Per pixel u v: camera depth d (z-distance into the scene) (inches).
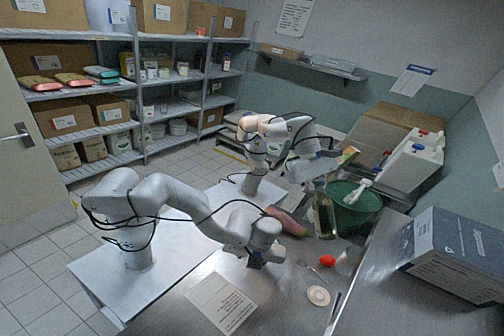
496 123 46.68
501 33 70.88
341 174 71.34
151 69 83.12
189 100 118.36
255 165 52.30
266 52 99.09
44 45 65.09
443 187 46.98
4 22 50.42
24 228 65.44
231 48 118.28
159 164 109.86
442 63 81.09
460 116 77.86
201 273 36.67
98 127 83.13
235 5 106.34
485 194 32.16
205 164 115.79
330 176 73.40
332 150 25.87
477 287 16.64
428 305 17.19
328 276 39.81
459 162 49.09
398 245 21.64
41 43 65.92
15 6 50.15
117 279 37.76
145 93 107.57
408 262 18.31
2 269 61.86
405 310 16.59
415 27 79.84
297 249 43.39
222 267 38.06
